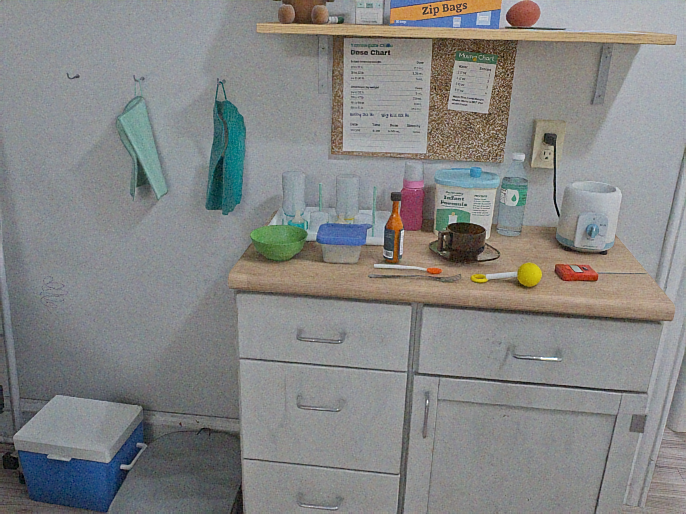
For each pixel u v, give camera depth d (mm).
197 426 2013
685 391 2196
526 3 1371
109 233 1824
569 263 1412
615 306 1234
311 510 1539
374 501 1504
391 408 1401
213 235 1785
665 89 1498
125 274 1867
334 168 1669
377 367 1367
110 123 1701
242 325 1371
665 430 2274
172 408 2028
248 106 1637
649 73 1489
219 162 1696
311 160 1669
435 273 1331
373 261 1397
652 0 1433
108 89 1667
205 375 1965
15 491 1921
